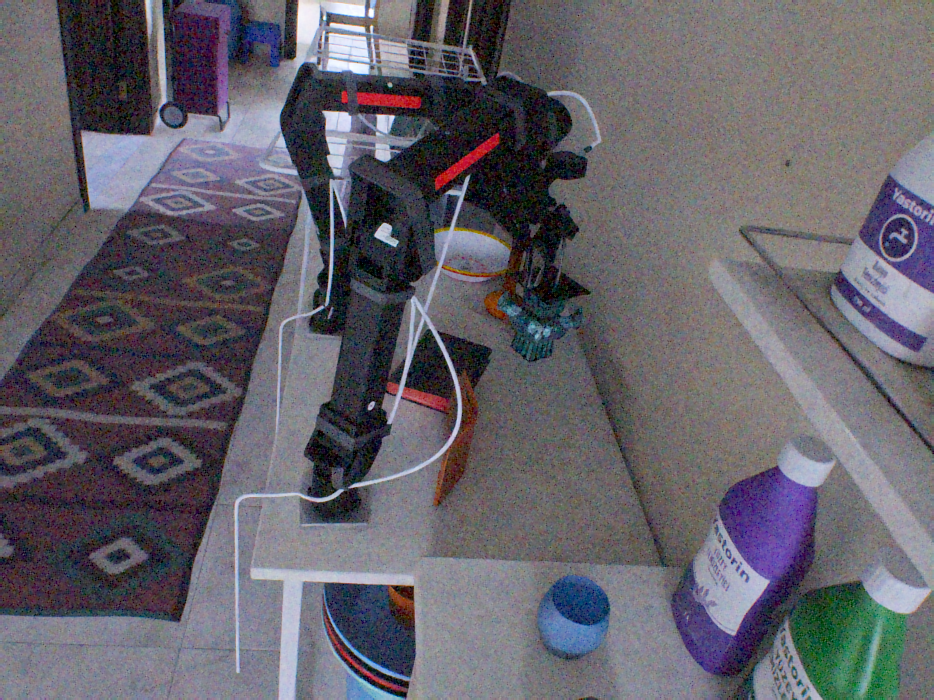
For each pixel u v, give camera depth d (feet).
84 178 9.873
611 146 4.660
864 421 1.389
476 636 2.261
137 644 5.134
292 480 3.331
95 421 6.834
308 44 19.826
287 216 11.007
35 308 8.116
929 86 2.052
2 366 7.247
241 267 9.573
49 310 8.130
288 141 3.538
